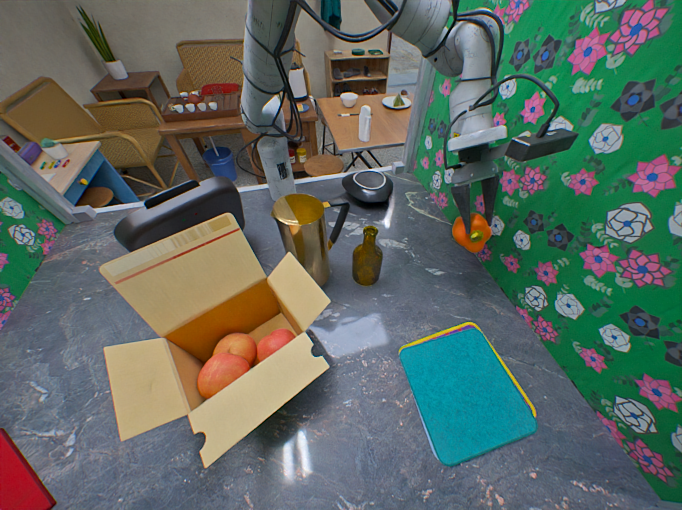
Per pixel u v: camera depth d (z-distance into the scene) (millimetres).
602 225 428
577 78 420
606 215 420
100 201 1563
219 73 2634
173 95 2758
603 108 395
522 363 564
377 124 1499
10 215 657
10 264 634
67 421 479
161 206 475
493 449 461
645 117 352
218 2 2325
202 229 419
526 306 617
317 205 554
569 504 421
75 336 581
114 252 740
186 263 418
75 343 571
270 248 763
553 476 443
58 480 426
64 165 1339
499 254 667
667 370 384
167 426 477
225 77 2666
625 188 389
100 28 2155
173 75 2631
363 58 2939
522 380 542
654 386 404
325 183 978
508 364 562
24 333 583
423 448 464
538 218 539
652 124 347
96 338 580
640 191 373
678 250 347
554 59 447
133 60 2469
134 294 389
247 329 578
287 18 366
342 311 635
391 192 867
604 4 369
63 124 1752
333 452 458
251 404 363
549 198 507
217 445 332
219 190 530
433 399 509
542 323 582
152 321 411
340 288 678
